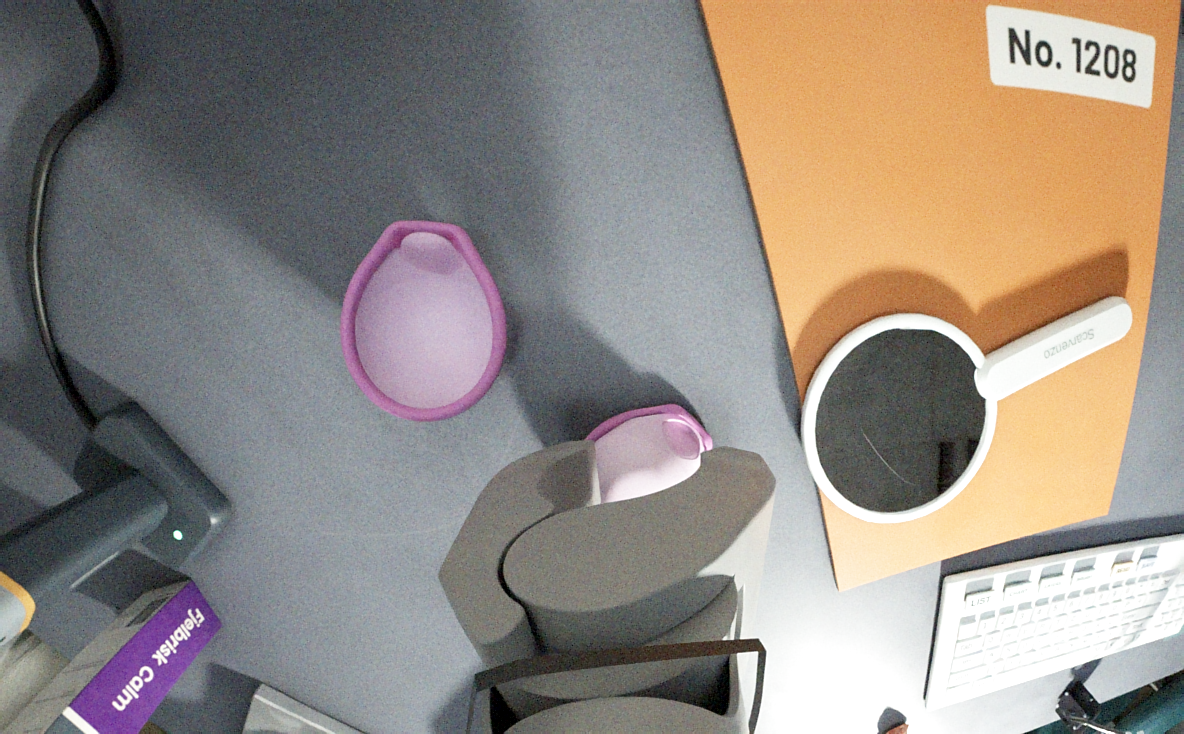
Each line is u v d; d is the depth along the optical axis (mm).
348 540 165
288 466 127
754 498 110
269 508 134
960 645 347
